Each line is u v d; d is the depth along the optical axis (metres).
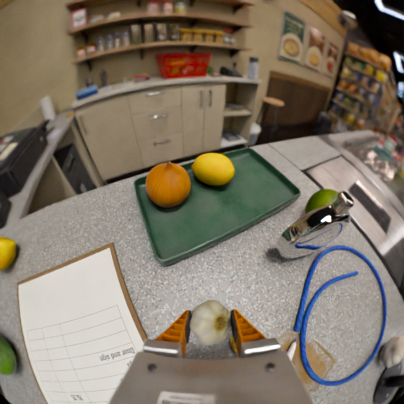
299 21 1.149
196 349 0.129
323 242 0.167
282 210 0.266
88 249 0.203
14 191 0.338
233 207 0.263
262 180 0.311
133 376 0.051
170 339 0.102
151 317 0.152
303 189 0.305
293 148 0.425
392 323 0.085
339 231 0.152
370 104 1.693
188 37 0.995
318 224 0.134
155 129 1.327
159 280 0.185
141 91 1.040
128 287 0.174
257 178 0.315
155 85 1.034
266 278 0.187
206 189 0.290
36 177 0.418
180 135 1.483
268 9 1.001
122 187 0.296
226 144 1.869
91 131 1.057
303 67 1.796
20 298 0.115
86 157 1.143
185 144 1.581
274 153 0.395
